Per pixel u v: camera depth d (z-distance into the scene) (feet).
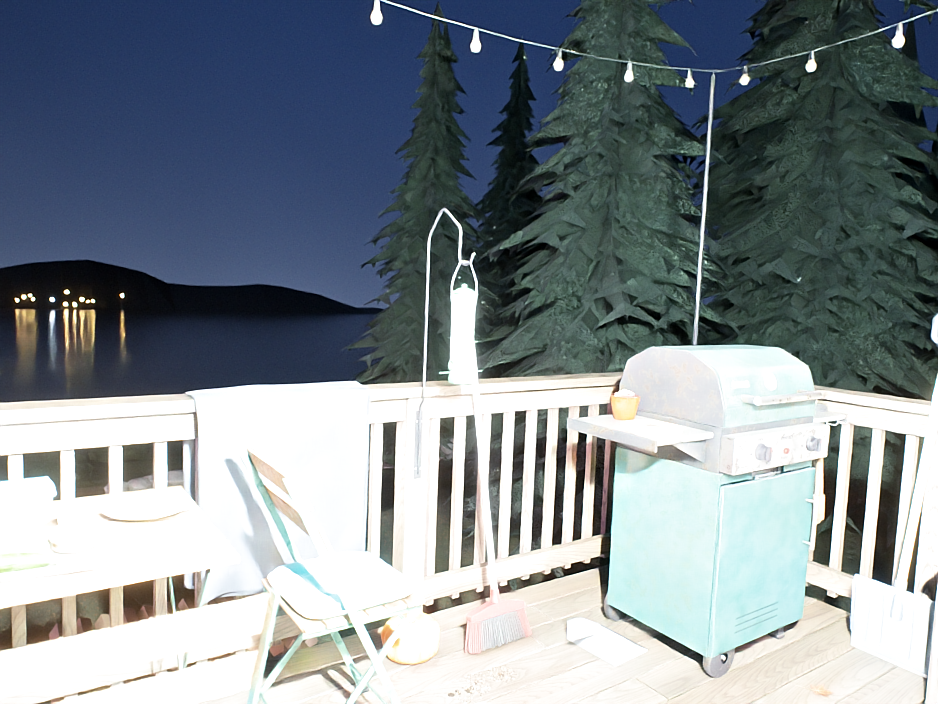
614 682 7.583
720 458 7.350
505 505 9.494
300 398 7.315
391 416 8.192
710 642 7.523
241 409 6.918
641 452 8.288
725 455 7.297
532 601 9.504
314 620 5.634
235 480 6.920
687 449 7.336
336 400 7.544
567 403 9.806
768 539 7.938
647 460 8.208
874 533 9.221
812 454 8.079
